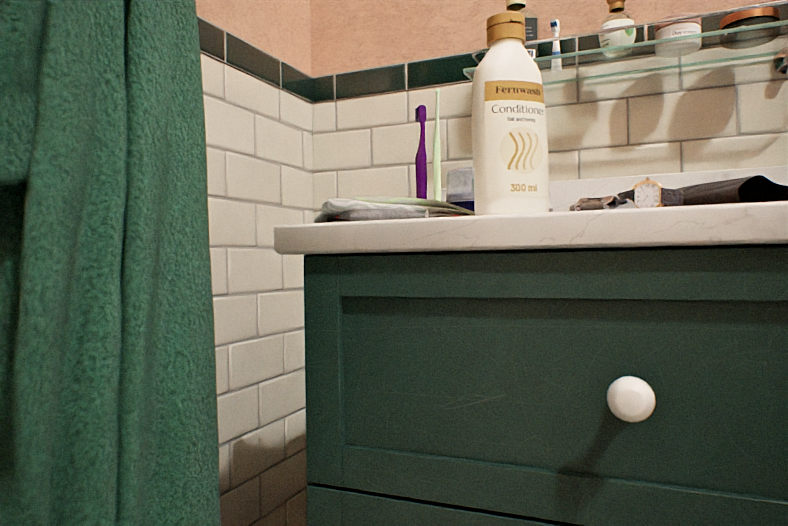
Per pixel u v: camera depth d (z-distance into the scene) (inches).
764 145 33.97
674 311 18.07
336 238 22.00
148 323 22.58
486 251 20.91
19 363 18.29
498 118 20.97
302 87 44.44
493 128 21.00
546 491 19.34
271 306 40.59
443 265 20.73
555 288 19.19
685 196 25.24
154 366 23.70
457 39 41.75
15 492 18.33
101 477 20.59
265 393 39.79
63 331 19.82
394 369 21.85
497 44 21.50
